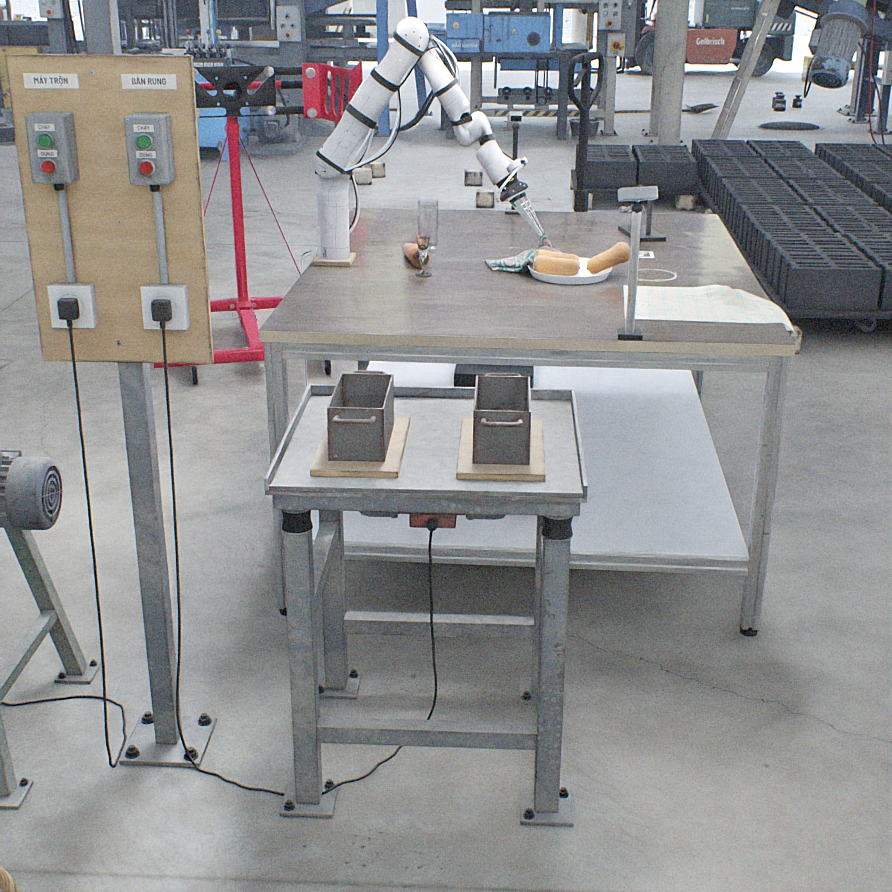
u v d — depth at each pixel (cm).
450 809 262.3
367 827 256.9
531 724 256.4
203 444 453.9
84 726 289.9
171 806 263.0
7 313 614.9
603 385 444.0
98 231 236.3
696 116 1333.1
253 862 247.0
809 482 422.8
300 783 260.4
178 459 440.6
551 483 236.2
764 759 278.6
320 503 236.0
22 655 278.1
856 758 279.0
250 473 429.0
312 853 249.5
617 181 857.3
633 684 306.8
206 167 1020.6
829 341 573.9
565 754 280.2
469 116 357.4
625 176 855.6
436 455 249.1
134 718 292.9
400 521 338.7
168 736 280.6
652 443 392.2
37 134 224.3
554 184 950.8
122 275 239.3
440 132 1214.9
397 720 257.6
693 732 288.1
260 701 299.6
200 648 322.2
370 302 331.8
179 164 230.8
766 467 311.3
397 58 345.1
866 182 781.9
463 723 256.7
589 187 860.1
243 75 541.6
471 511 235.0
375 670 312.5
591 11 1191.5
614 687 305.6
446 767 275.7
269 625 333.1
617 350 301.3
